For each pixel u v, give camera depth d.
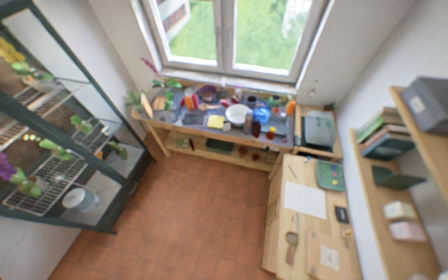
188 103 1.703
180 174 2.269
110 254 1.751
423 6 0.974
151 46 1.770
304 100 1.782
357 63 1.377
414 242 0.699
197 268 1.668
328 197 1.269
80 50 1.530
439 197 0.707
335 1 1.119
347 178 1.318
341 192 1.291
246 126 1.481
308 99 1.760
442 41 0.825
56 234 1.646
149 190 2.142
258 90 1.669
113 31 1.697
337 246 1.046
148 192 2.127
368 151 0.888
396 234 0.697
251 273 1.641
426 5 0.955
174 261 1.704
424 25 0.941
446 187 0.513
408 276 0.637
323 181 1.338
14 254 1.364
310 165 1.430
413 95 0.696
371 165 0.901
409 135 0.781
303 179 1.356
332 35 1.266
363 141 0.965
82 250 1.779
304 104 1.823
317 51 1.376
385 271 0.652
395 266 0.654
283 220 1.179
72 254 1.761
